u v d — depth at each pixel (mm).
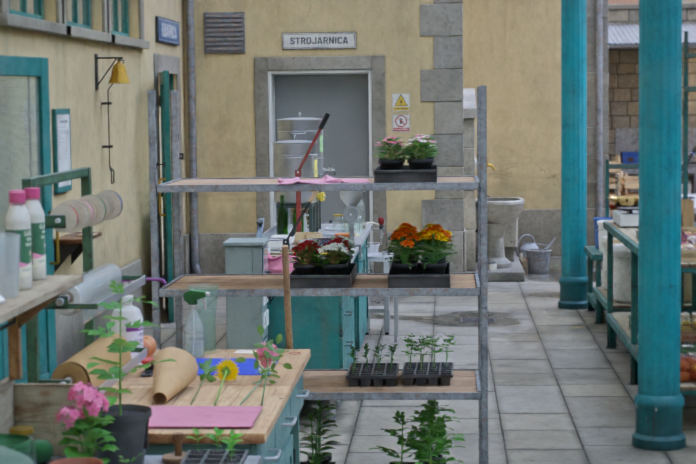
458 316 13291
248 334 8642
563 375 10396
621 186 21857
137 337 5537
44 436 4329
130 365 4908
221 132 15357
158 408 4742
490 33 18131
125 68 11436
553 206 18247
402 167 6332
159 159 13920
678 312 8160
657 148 8050
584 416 9047
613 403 9420
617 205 11144
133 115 12833
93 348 4794
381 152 6298
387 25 15170
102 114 11673
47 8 10286
